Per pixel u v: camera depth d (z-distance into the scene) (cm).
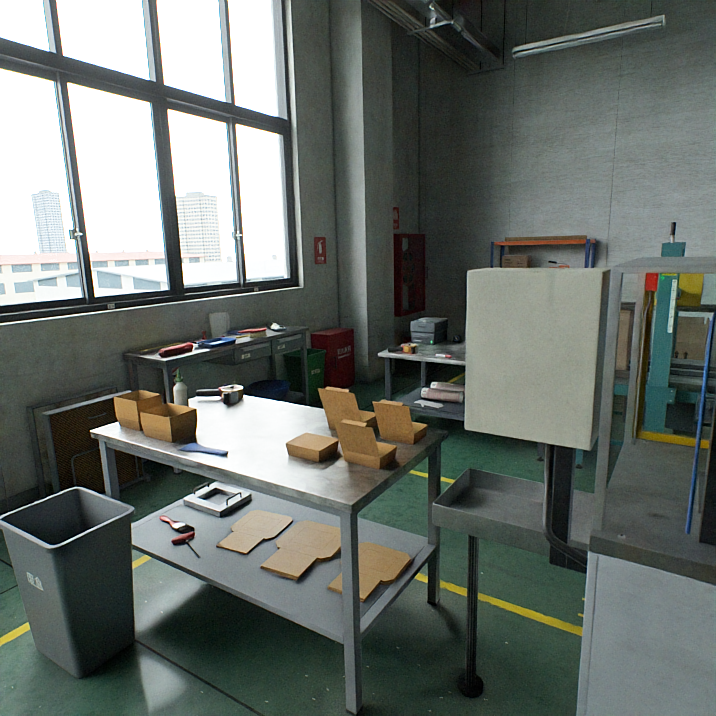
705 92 531.3
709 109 532.2
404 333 715.9
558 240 589.5
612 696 118.2
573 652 194.1
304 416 230.4
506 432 128.2
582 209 611.2
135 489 335.6
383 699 175.9
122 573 195.2
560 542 122.6
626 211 587.9
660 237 575.4
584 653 119.8
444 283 719.2
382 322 588.3
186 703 176.2
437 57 666.7
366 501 157.8
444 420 452.8
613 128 579.6
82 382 338.5
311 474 171.4
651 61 550.1
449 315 724.2
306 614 176.5
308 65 497.5
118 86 350.2
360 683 169.4
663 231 572.9
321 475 170.5
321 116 521.0
